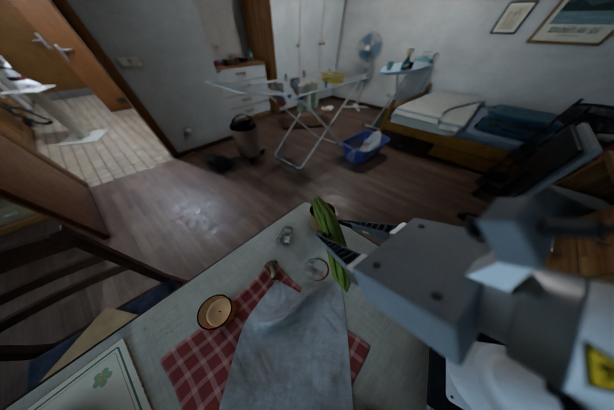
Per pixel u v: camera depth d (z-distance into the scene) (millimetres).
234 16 2358
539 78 2021
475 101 2205
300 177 1890
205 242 1327
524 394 242
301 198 1663
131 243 1319
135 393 338
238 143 1844
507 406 262
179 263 1210
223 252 1269
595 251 685
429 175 1922
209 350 386
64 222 1102
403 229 207
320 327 414
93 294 1071
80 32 1204
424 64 2349
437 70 2531
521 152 1347
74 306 1025
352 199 1656
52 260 1223
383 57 2849
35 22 2286
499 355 306
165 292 698
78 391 340
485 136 1748
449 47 2321
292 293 466
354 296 463
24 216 1385
